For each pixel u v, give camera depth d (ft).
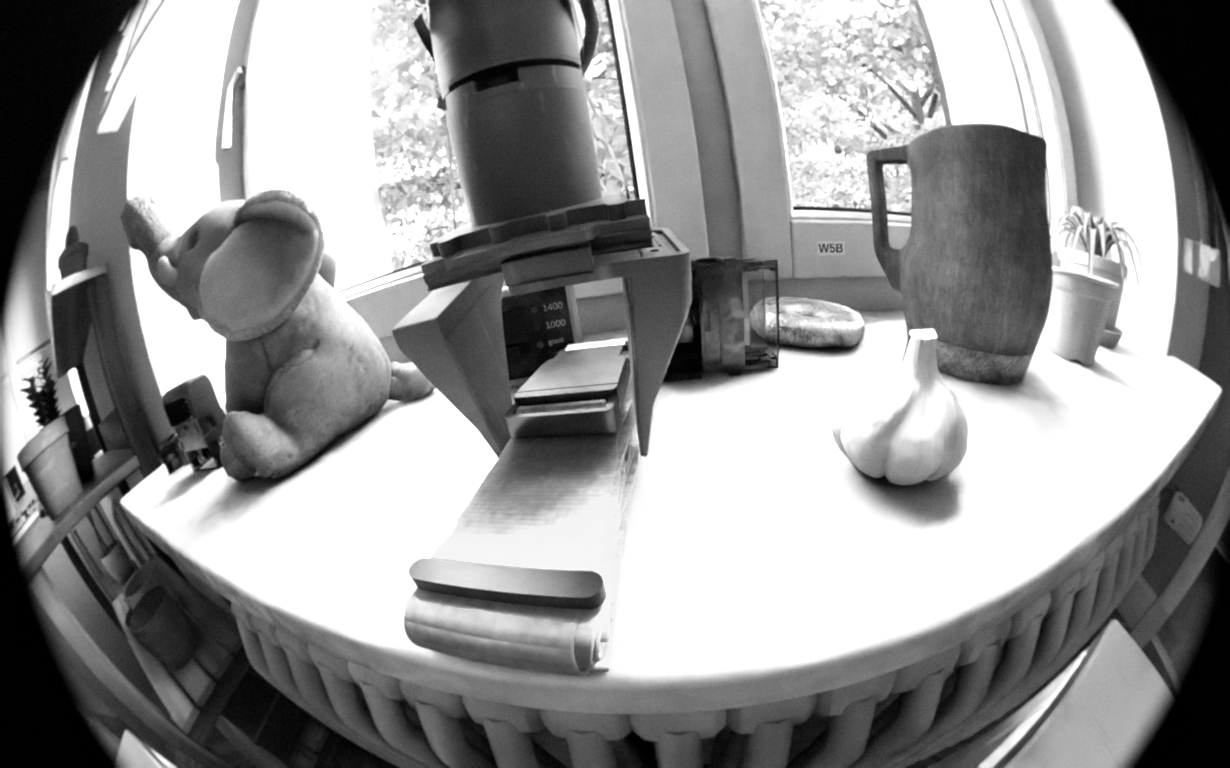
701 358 0.826
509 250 0.338
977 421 0.465
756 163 1.036
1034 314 0.442
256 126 0.906
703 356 0.798
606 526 0.335
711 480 0.479
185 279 0.408
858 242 1.109
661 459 0.544
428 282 0.369
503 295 0.865
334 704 0.607
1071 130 0.603
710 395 0.729
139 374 0.741
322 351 0.671
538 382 0.547
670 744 0.526
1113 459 0.240
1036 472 0.313
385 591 0.341
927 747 0.642
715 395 0.726
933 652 0.235
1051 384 0.501
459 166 0.367
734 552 0.358
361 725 0.636
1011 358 0.510
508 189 0.362
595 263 0.361
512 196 0.367
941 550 0.281
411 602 0.259
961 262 0.518
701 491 0.461
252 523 0.455
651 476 0.508
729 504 0.429
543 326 0.890
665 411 0.691
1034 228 0.382
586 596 0.243
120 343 0.679
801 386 0.708
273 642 0.681
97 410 0.972
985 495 0.321
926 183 0.552
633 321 0.392
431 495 0.522
